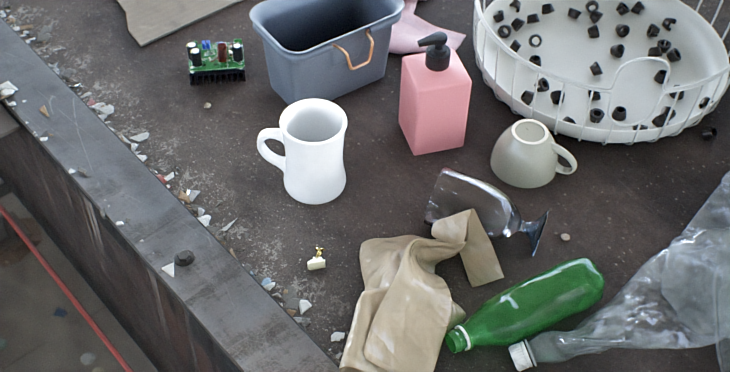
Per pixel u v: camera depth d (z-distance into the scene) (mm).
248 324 1108
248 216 1271
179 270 1163
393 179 1321
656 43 1533
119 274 1318
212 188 1306
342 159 1271
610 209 1287
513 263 1220
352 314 1162
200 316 1116
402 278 1094
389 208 1284
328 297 1179
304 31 1429
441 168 1337
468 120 1407
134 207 1234
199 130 1386
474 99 1440
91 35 1539
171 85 1455
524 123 1312
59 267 2268
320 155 1218
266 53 1392
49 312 2178
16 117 1355
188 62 1494
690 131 1396
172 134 1380
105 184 1262
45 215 1536
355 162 1344
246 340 1093
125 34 1542
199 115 1409
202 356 1170
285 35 1411
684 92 1450
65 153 1301
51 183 1384
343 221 1266
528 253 1232
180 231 1206
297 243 1239
